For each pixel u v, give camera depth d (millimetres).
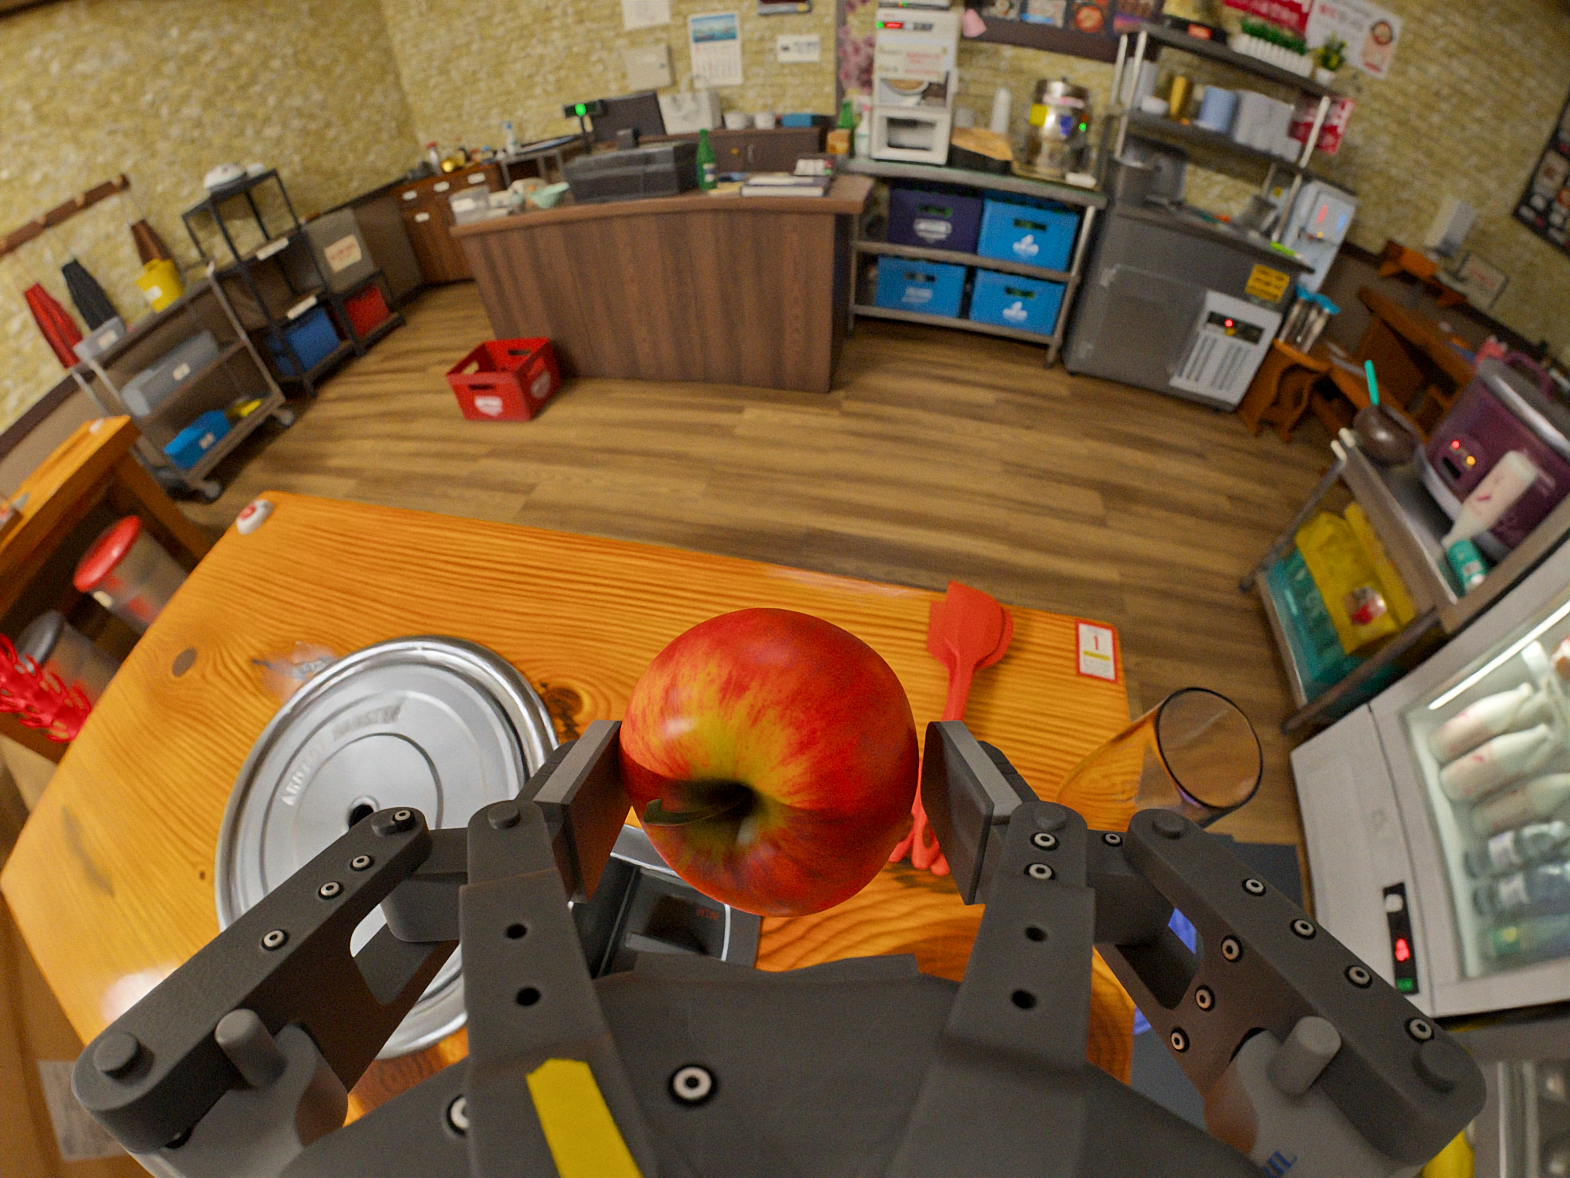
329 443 2077
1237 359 1707
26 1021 315
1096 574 1397
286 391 2516
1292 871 833
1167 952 61
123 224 1247
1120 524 1519
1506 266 1073
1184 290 1577
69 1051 357
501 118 2643
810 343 1818
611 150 1479
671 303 1803
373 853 60
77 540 1446
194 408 1959
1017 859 63
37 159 729
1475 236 1093
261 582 532
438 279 3282
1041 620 456
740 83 2342
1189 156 1589
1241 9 1006
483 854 64
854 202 1366
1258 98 1139
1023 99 1671
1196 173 1632
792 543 1506
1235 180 1577
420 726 408
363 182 2513
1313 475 1699
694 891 372
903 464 1708
